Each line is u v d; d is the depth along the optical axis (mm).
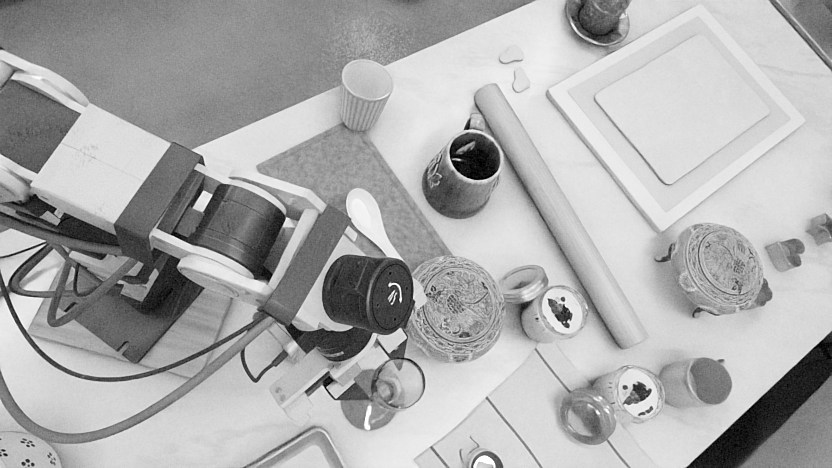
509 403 768
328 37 1934
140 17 1818
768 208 974
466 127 840
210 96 1771
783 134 1024
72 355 684
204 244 372
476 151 838
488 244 845
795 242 935
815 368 1139
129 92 1722
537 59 987
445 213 836
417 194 851
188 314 710
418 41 2004
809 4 1242
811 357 1720
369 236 795
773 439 909
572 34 1023
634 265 882
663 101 986
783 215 975
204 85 1780
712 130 985
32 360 674
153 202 370
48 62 1704
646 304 863
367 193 788
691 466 1079
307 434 689
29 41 1715
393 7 2034
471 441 740
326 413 718
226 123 1750
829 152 1048
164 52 1792
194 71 1790
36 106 363
